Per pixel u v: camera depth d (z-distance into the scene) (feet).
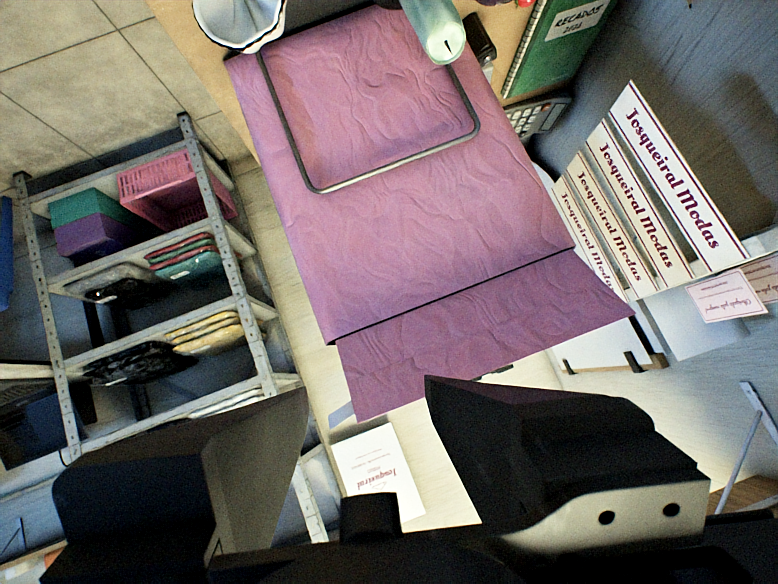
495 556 0.235
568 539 0.236
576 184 1.777
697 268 1.316
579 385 4.487
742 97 1.687
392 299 1.249
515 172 1.315
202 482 0.257
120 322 5.498
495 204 1.296
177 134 5.063
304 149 1.375
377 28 1.463
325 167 1.356
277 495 0.381
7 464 4.678
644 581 0.254
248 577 0.224
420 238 1.285
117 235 4.822
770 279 1.438
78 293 4.573
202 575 0.244
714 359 2.397
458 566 0.181
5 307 4.626
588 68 2.465
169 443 0.264
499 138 1.344
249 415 0.334
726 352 2.289
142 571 0.241
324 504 4.908
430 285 1.252
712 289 1.499
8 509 5.099
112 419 5.264
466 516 4.796
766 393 2.142
